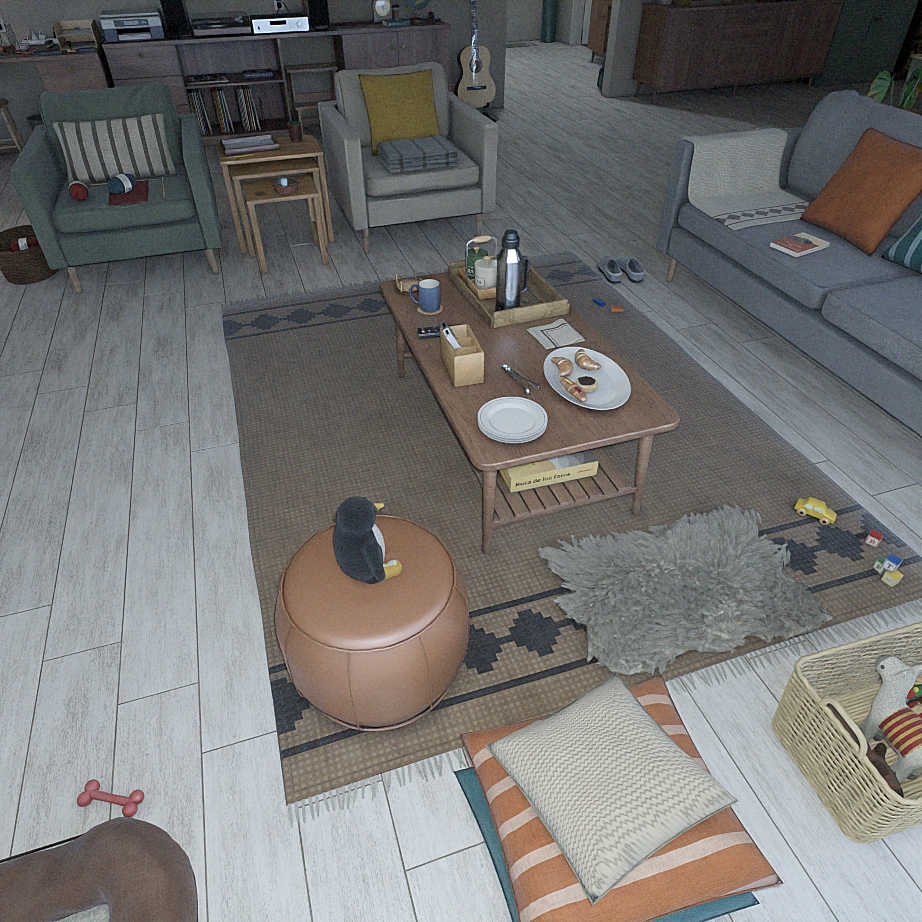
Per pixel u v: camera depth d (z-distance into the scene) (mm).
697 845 1223
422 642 1467
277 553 2120
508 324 2374
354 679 1457
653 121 6112
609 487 2144
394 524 1693
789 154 3321
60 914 1298
